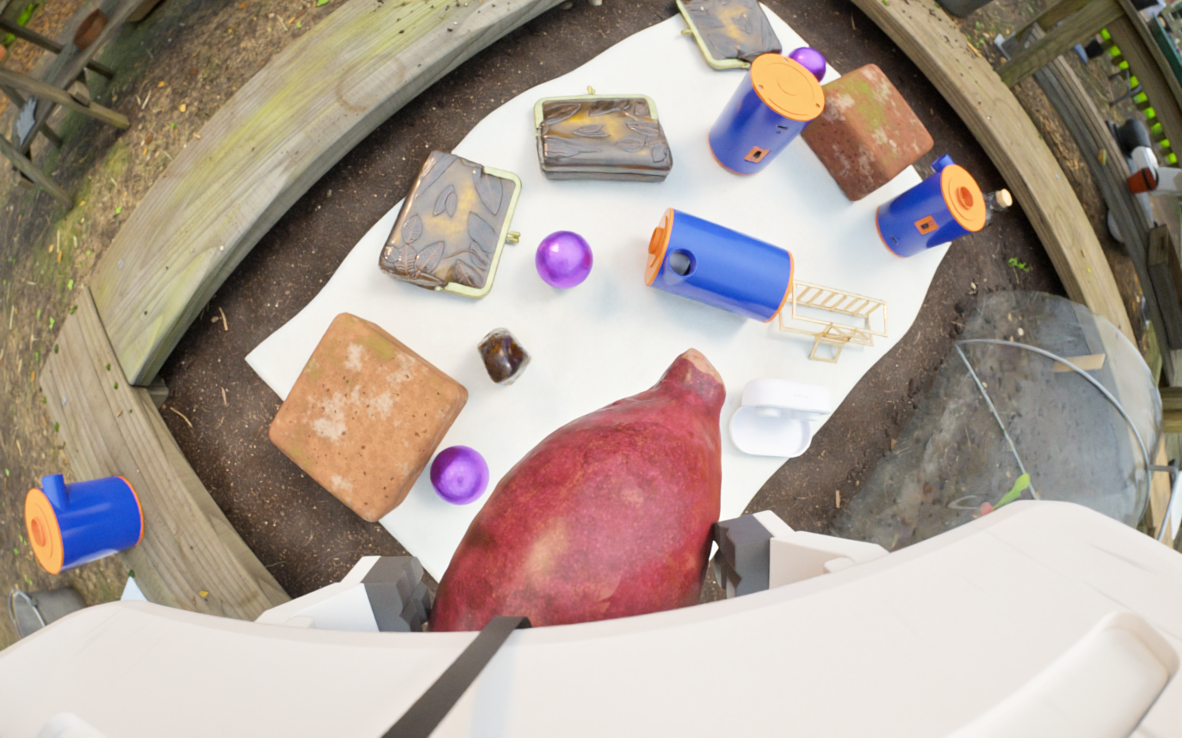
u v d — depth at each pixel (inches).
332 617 3.21
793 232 15.06
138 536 9.46
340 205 13.65
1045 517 2.13
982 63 14.09
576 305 14.17
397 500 11.86
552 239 12.69
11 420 28.04
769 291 12.48
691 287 12.73
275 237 13.25
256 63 34.47
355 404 10.91
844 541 3.31
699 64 15.15
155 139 32.81
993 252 16.35
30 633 19.52
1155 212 53.26
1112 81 56.18
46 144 29.96
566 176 13.91
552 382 13.98
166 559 9.77
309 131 11.01
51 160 30.17
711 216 14.78
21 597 19.69
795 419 13.51
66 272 30.61
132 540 9.18
